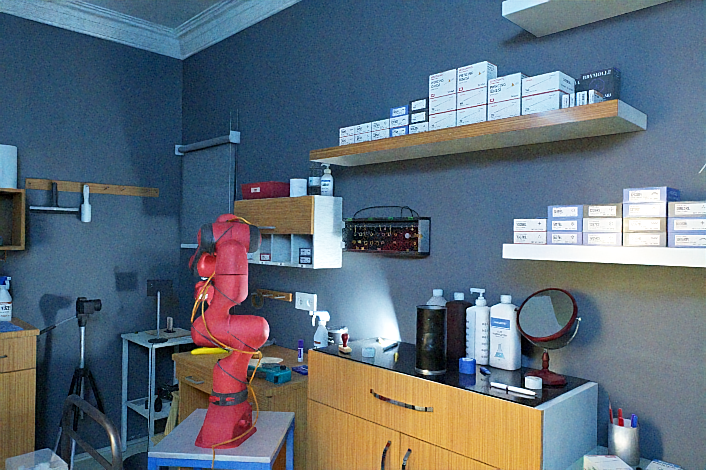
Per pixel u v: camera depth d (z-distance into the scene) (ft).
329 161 7.295
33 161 9.666
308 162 8.473
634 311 4.948
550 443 4.377
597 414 5.180
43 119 9.775
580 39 5.344
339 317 7.898
